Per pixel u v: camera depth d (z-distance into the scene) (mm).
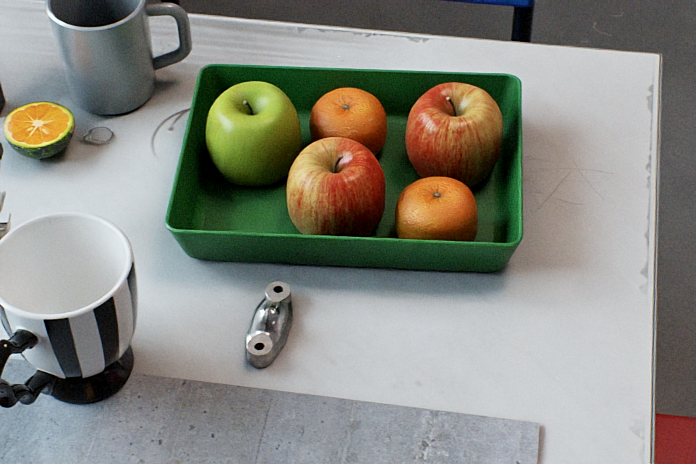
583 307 1006
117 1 1155
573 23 2415
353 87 1132
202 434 933
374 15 2442
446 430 931
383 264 1026
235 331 997
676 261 2034
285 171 1082
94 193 1096
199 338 994
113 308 881
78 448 928
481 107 1054
